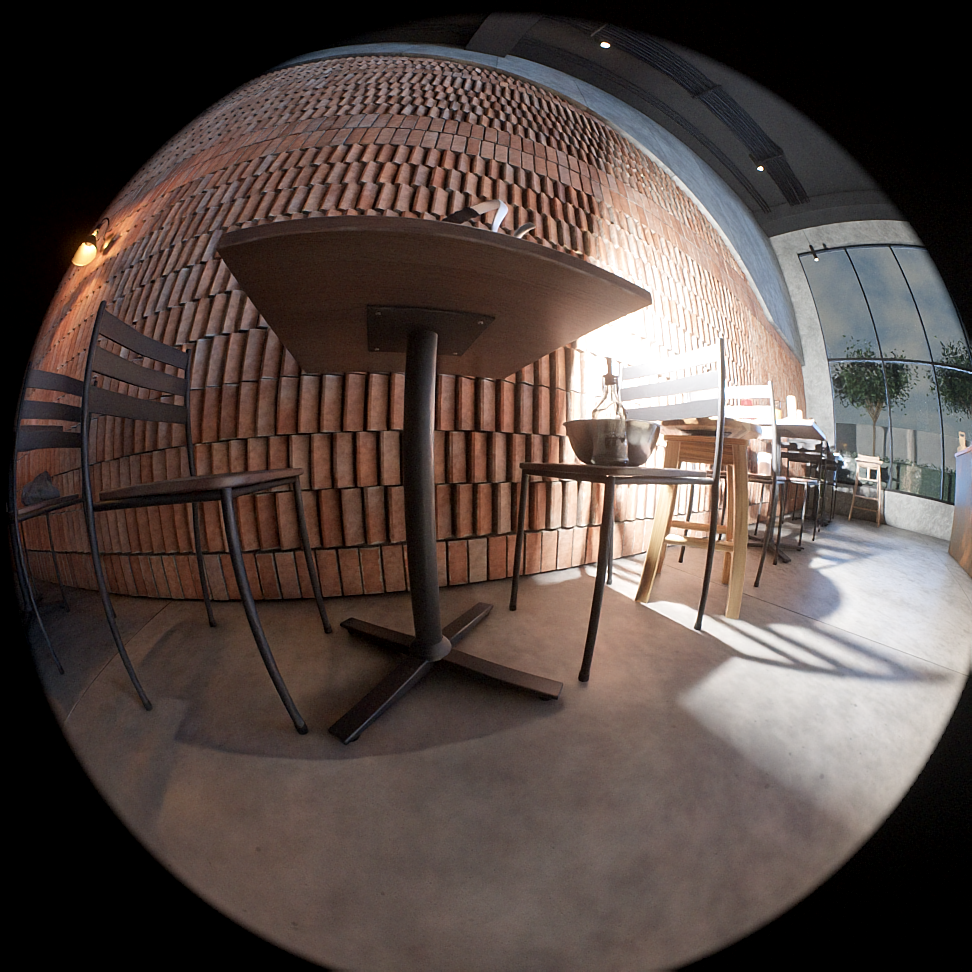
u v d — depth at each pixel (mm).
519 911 107
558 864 178
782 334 2149
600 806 265
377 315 413
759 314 1902
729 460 752
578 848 200
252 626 320
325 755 323
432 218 804
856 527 1699
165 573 611
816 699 306
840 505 2423
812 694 325
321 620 755
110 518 447
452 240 249
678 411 762
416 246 254
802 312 2366
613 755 360
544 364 1074
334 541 883
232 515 306
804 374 2696
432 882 145
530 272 321
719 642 627
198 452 636
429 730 427
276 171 435
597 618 549
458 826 242
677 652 623
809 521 2110
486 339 572
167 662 356
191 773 150
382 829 216
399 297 373
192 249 410
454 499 1035
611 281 328
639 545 1417
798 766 188
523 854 198
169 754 149
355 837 190
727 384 1618
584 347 1147
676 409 768
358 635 710
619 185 1083
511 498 1145
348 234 207
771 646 545
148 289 347
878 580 639
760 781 207
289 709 344
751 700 395
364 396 867
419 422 522
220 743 248
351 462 881
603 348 1170
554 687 520
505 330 524
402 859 174
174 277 412
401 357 657
